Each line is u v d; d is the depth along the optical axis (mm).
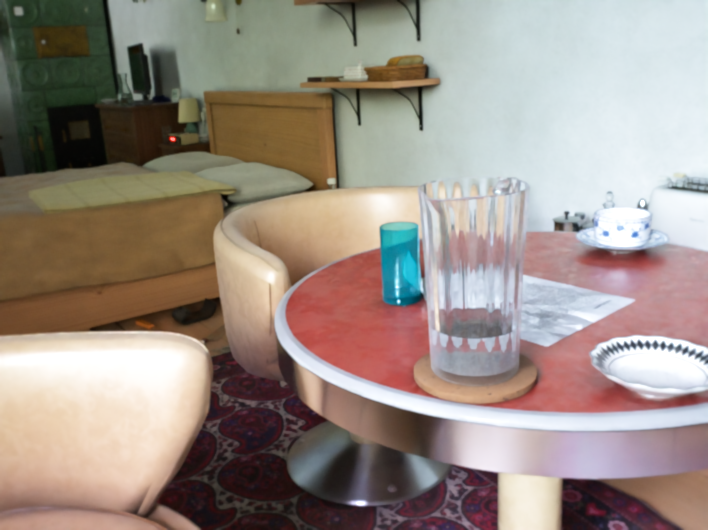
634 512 1588
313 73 3414
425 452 730
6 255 2633
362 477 1720
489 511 1620
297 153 3576
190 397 985
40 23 5660
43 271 2708
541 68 2252
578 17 2098
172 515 1020
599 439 668
